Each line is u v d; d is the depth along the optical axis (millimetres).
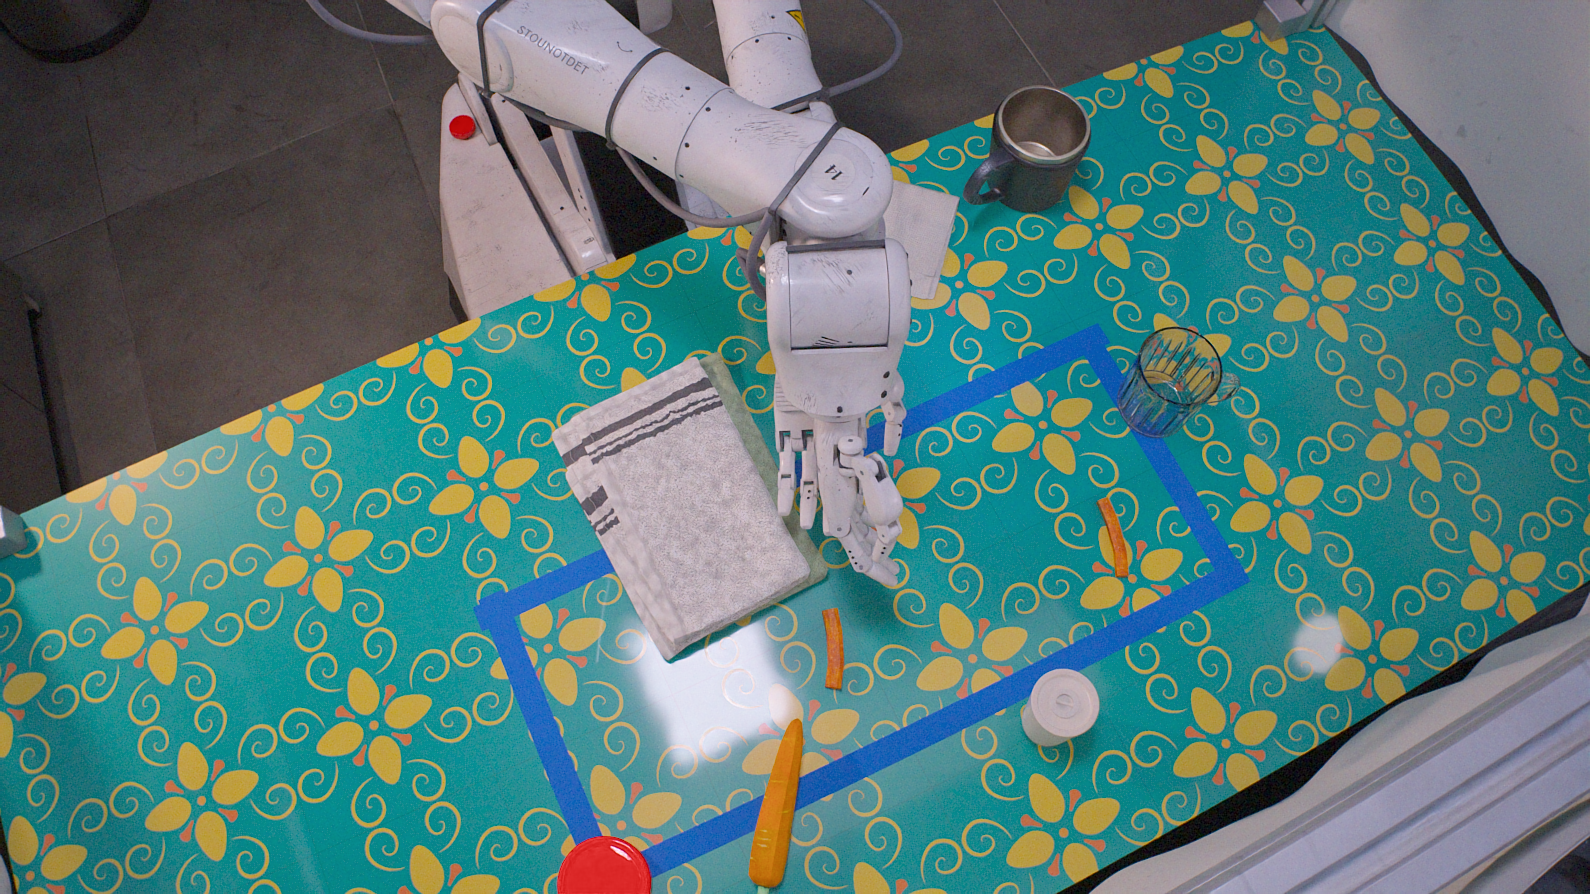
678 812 973
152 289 2048
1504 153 1159
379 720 999
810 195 782
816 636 1032
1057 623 1037
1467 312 1163
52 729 989
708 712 1005
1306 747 994
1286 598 1046
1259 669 1021
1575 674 391
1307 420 1114
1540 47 1061
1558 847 375
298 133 2180
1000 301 1160
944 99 2213
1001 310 1156
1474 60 1139
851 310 780
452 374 1126
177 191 2130
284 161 2155
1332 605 1043
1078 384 1126
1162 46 2275
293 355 1997
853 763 989
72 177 2145
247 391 1971
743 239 1185
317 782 977
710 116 814
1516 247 1181
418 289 2048
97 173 2150
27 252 2080
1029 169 1121
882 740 997
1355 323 1156
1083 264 1178
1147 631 1034
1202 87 1268
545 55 825
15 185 2139
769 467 1073
